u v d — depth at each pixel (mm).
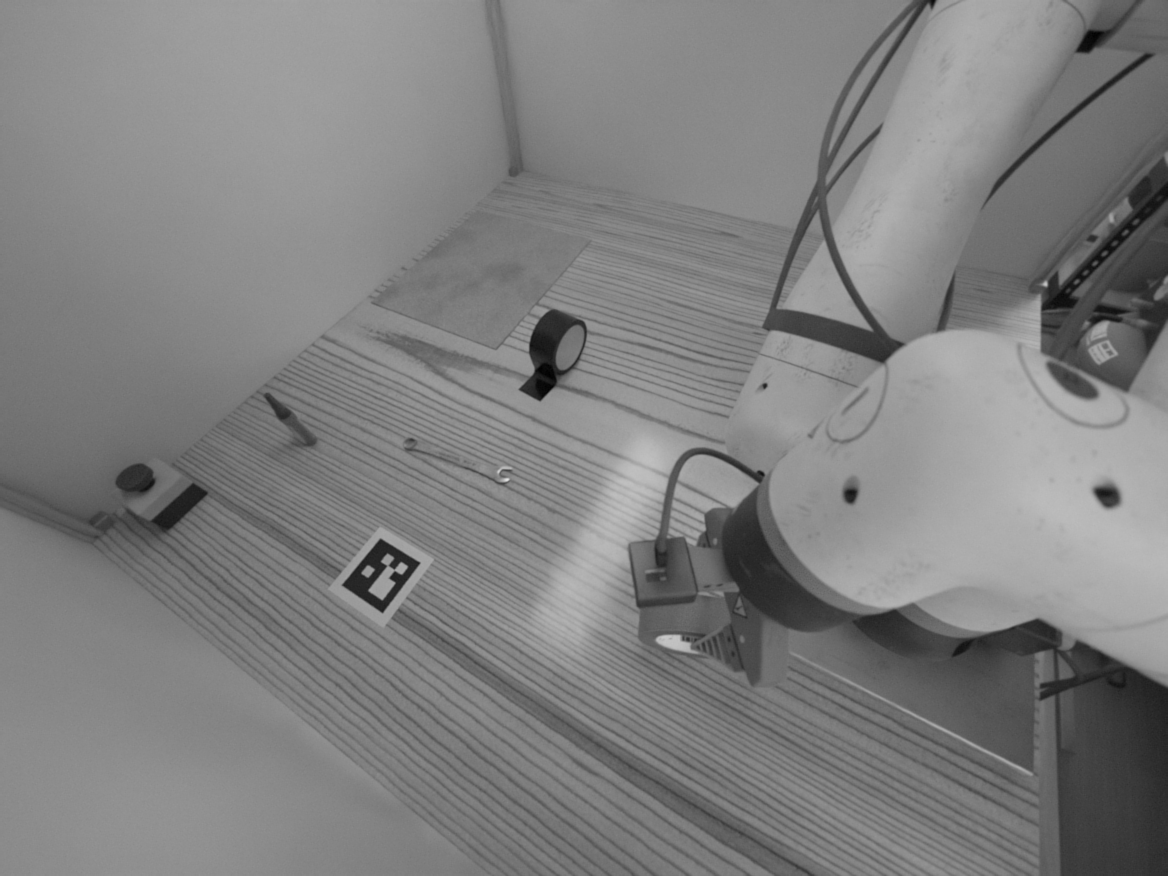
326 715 512
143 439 679
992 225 808
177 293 649
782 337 410
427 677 527
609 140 1028
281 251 753
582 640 539
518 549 608
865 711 482
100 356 600
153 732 303
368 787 444
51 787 210
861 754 462
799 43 756
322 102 724
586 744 481
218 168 637
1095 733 918
